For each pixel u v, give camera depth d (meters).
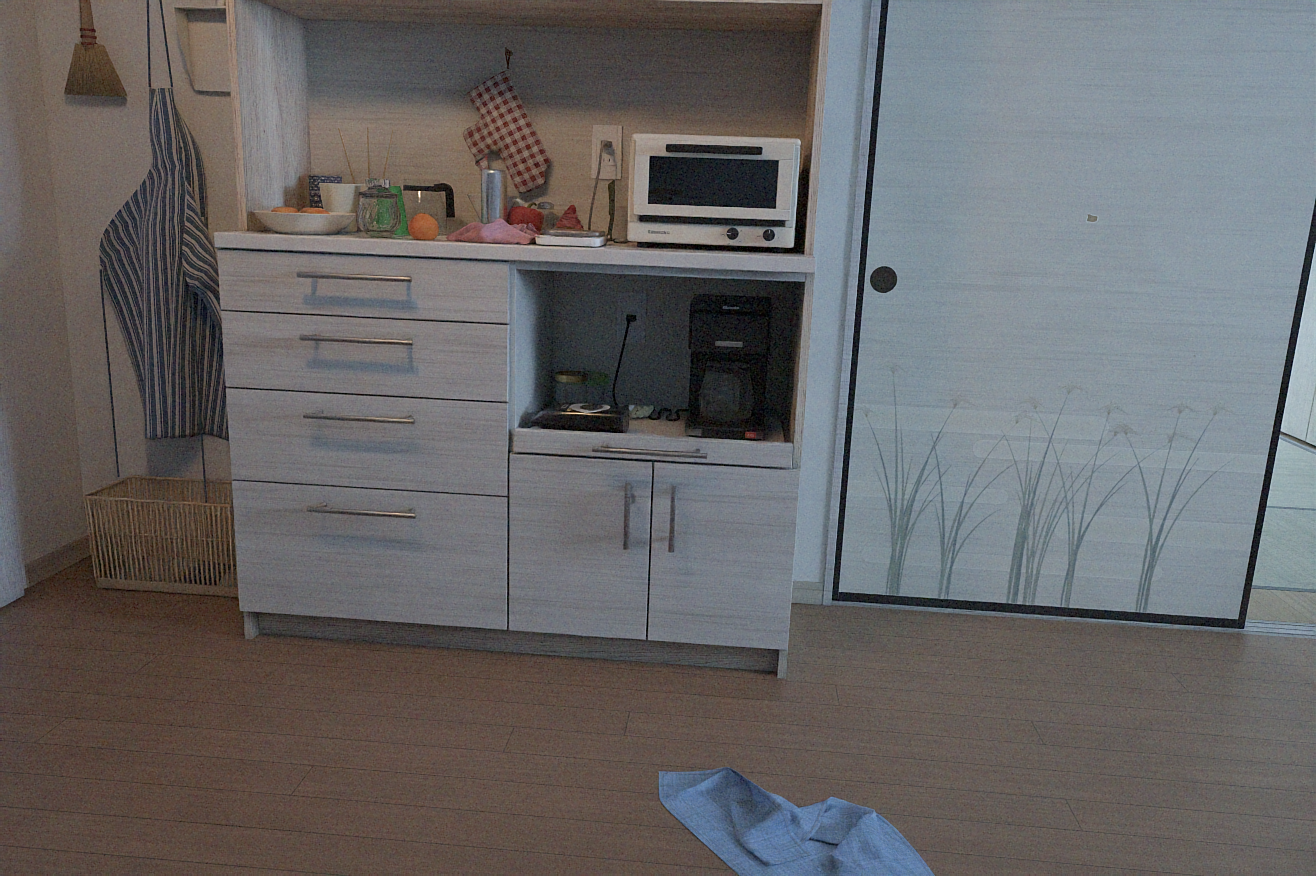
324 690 2.022
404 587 2.155
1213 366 2.363
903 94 2.289
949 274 2.369
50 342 2.511
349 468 2.105
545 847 1.561
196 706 1.943
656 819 1.641
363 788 1.697
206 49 2.352
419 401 2.058
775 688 2.100
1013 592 2.529
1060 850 1.603
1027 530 2.490
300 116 2.331
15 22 2.337
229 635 2.253
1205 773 1.843
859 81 2.267
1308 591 2.774
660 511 2.065
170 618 2.329
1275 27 2.192
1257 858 1.604
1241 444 2.397
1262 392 2.366
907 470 2.484
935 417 2.448
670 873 1.512
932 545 2.521
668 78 2.284
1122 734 1.969
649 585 2.105
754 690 2.088
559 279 2.409
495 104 2.289
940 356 2.414
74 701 1.946
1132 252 2.322
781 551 2.061
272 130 2.199
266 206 2.190
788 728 1.942
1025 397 2.418
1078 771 1.832
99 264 2.523
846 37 2.248
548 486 2.074
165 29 2.323
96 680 2.030
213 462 2.617
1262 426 2.384
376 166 2.387
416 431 2.073
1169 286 2.331
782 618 2.094
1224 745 1.944
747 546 2.065
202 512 2.404
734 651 2.174
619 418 2.069
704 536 2.068
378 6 2.117
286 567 2.169
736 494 2.042
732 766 1.804
